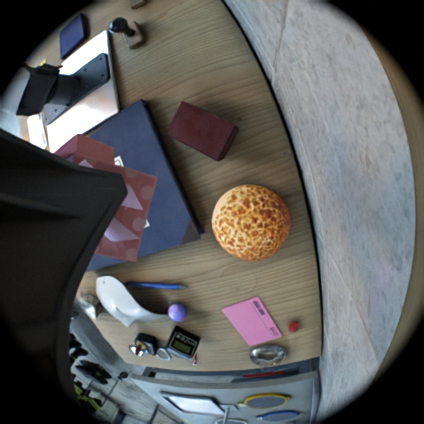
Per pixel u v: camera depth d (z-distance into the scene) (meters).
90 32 0.281
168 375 2.052
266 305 0.367
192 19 0.251
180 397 0.607
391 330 0.064
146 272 0.400
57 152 0.118
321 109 0.122
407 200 0.052
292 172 0.297
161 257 0.382
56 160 0.066
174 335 0.399
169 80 0.293
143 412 3.112
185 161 0.325
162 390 0.646
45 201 0.061
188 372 0.692
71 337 1.895
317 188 0.221
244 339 0.401
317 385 0.429
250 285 0.361
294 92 0.169
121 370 2.328
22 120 0.379
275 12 0.095
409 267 0.053
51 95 0.255
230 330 0.402
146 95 0.306
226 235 0.283
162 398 0.686
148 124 0.296
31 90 0.189
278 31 0.118
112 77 0.297
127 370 2.272
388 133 0.053
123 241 0.116
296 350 0.390
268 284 0.354
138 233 0.120
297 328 0.346
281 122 0.281
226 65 0.270
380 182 0.072
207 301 0.390
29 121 0.370
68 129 0.341
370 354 0.089
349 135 0.092
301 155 0.257
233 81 0.276
